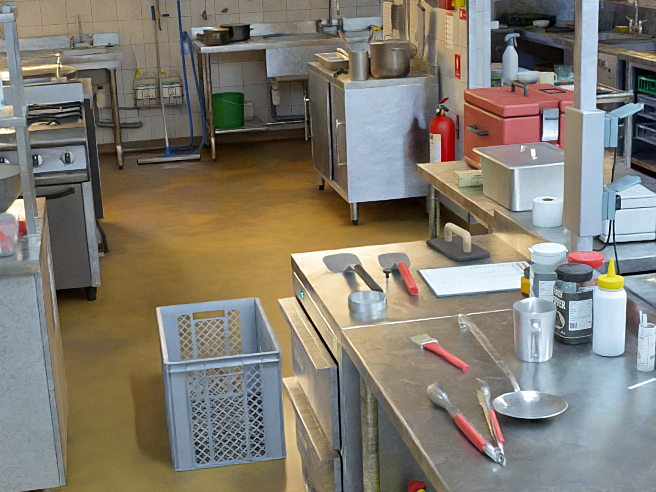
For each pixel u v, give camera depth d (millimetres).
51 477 3392
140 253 6393
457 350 2439
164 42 9126
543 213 3275
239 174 8301
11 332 3246
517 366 2339
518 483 1858
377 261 3095
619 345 2360
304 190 7725
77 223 5408
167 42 9131
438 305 2725
